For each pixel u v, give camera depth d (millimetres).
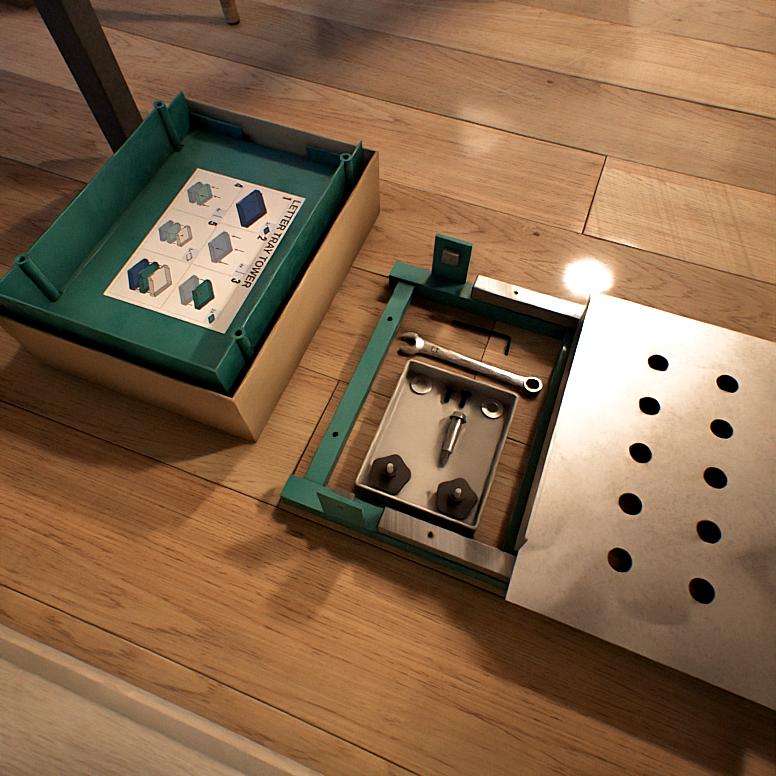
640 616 486
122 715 441
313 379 651
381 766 478
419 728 491
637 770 478
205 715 496
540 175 806
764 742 488
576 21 974
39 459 606
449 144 836
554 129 850
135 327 602
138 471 599
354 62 925
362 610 535
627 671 512
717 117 860
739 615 486
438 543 518
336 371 656
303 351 661
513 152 828
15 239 749
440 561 542
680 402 581
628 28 964
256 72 913
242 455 607
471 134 846
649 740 488
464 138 842
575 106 874
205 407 571
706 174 805
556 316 644
